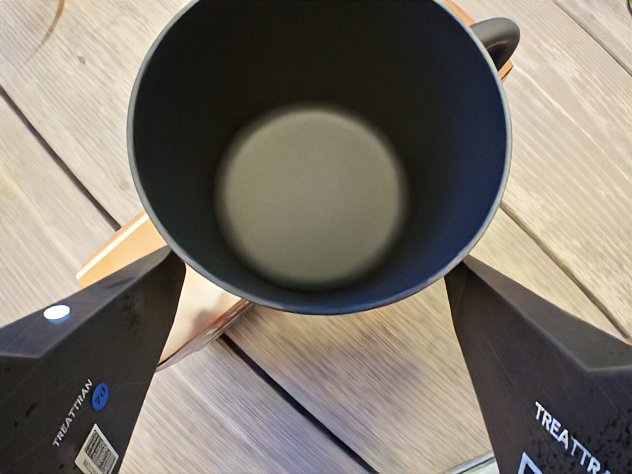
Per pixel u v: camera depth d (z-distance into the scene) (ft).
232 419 0.840
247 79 0.438
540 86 0.993
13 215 0.877
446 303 0.895
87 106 0.922
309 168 0.532
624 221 0.951
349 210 0.526
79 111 0.919
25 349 0.189
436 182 0.432
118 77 0.936
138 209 0.892
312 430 0.845
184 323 0.513
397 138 0.510
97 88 0.930
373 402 0.856
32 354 0.186
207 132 0.445
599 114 0.993
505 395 0.261
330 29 0.390
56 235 0.876
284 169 0.530
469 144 0.353
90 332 0.227
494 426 0.274
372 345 0.874
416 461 0.840
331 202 0.527
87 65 0.938
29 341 0.196
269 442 0.836
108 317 0.245
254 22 0.359
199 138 0.430
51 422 0.192
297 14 0.366
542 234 0.933
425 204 0.459
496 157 0.301
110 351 0.249
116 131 0.916
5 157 0.896
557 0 1.051
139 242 0.525
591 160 0.970
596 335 0.216
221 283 0.262
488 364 0.285
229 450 0.829
